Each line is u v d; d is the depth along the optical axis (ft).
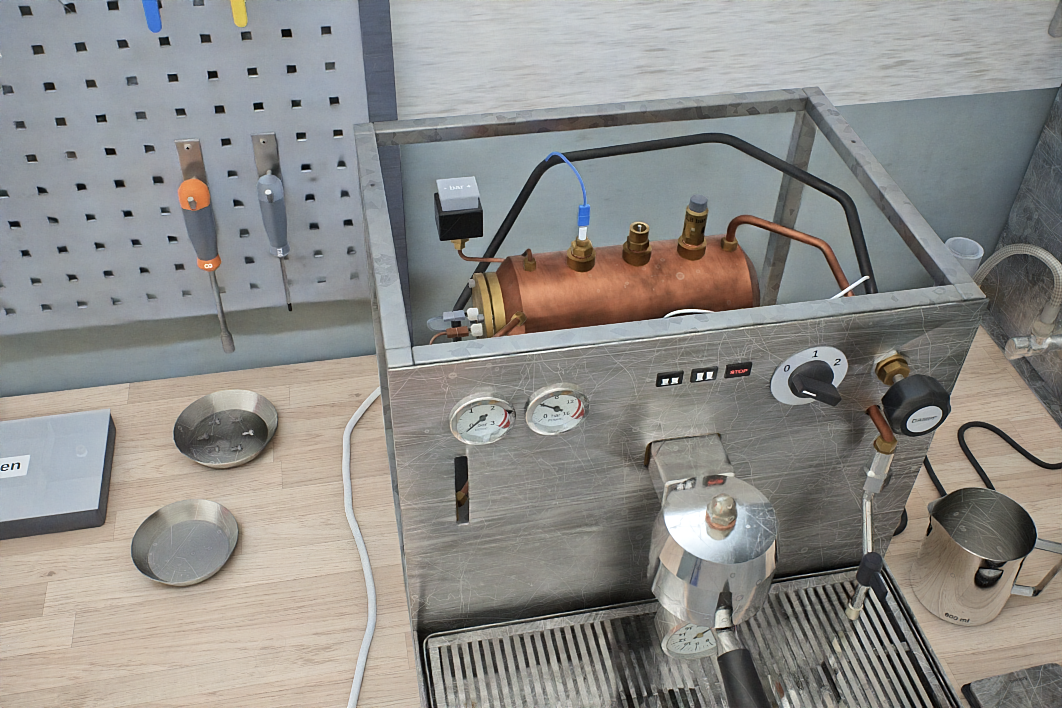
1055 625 3.562
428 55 3.655
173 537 3.737
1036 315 4.410
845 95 4.106
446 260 4.266
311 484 3.942
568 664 3.229
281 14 3.317
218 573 3.642
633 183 4.191
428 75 3.705
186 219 3.580
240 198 3.730
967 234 4.739
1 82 3.288
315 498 3.893
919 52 4.040
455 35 3.625
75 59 3.285
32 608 3.523
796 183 3.473
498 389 2.423
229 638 3.456
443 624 3.016
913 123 4.262
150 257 3.821
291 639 3.459
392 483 3.679
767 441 2.744
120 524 3.786
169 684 3.331
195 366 4.381
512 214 3.256
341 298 4.117
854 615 2.984
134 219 3.704
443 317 3.095
